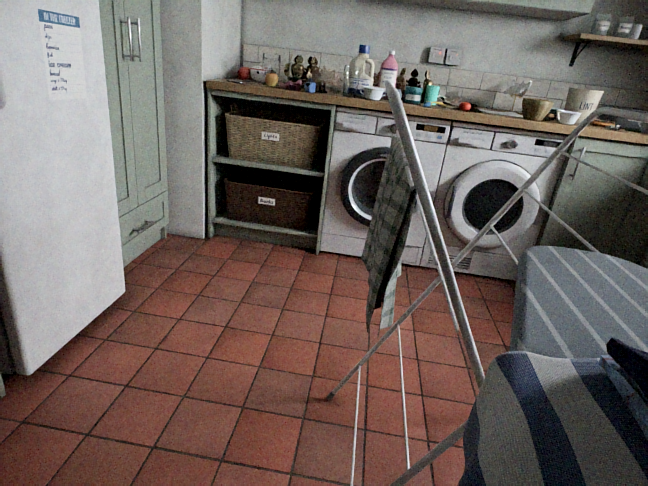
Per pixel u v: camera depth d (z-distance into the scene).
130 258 2.133
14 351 1.276
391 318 0.794
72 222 1.402
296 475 1.153
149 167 2.112
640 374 0.243
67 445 1.158
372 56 2.564
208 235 2.506
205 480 1.109
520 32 2.418
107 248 1.624
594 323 0.350
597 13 2.336
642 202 2.120
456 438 0.737
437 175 2.228
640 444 0.232
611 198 2.139
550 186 2.177
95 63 1.396
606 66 2.429
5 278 1.173
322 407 1.387
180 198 2.413
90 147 1.435
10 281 1.184
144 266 2.117
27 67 1.130
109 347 1.540
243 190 2.410
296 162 2.326
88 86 1.380
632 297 0.404
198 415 1.301
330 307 1.956
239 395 1.395
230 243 2.485
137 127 1.935
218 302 1.892
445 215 2.284
